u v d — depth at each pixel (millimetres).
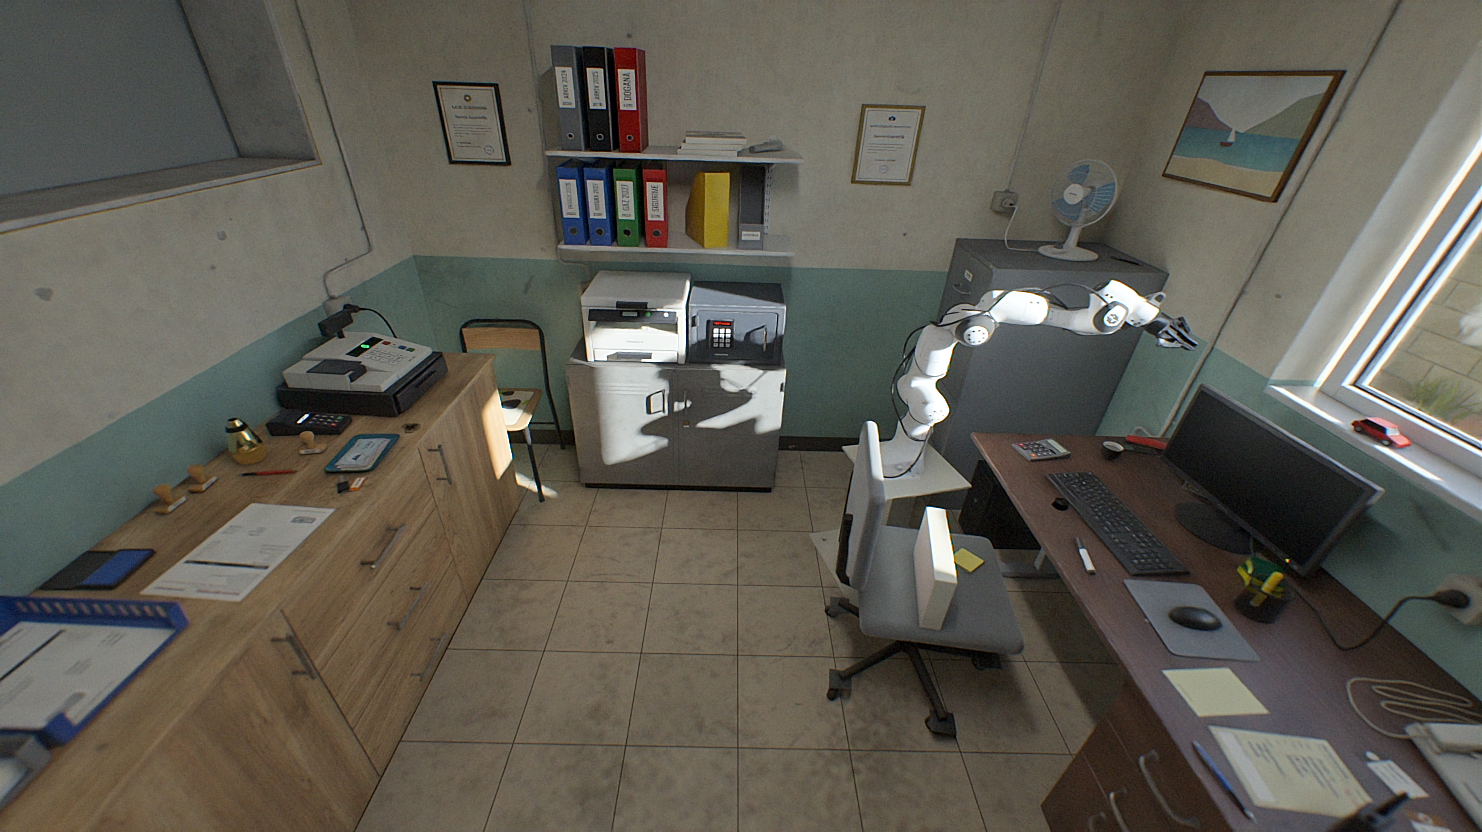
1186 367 2082
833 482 2986
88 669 1059
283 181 1860
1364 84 1526
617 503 2789
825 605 2287
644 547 2537
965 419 2534
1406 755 1138
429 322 2803
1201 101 2037
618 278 2546
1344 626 1410
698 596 2308
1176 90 2177
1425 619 1353
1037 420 2535
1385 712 1216
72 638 1114
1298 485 1463
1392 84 1461
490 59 2219
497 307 2772
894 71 2236
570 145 2118
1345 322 1661
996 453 2025
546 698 1915
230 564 1293
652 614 2224
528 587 2322
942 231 2568
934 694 1848
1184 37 2148
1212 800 1058
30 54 1410
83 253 1293
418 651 1810
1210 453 1709
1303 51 1694
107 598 1204
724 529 2652
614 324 2492
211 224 1608
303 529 1397
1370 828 928
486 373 2247
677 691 1950
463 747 1769
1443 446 1436
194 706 1022
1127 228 2419
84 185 1496
